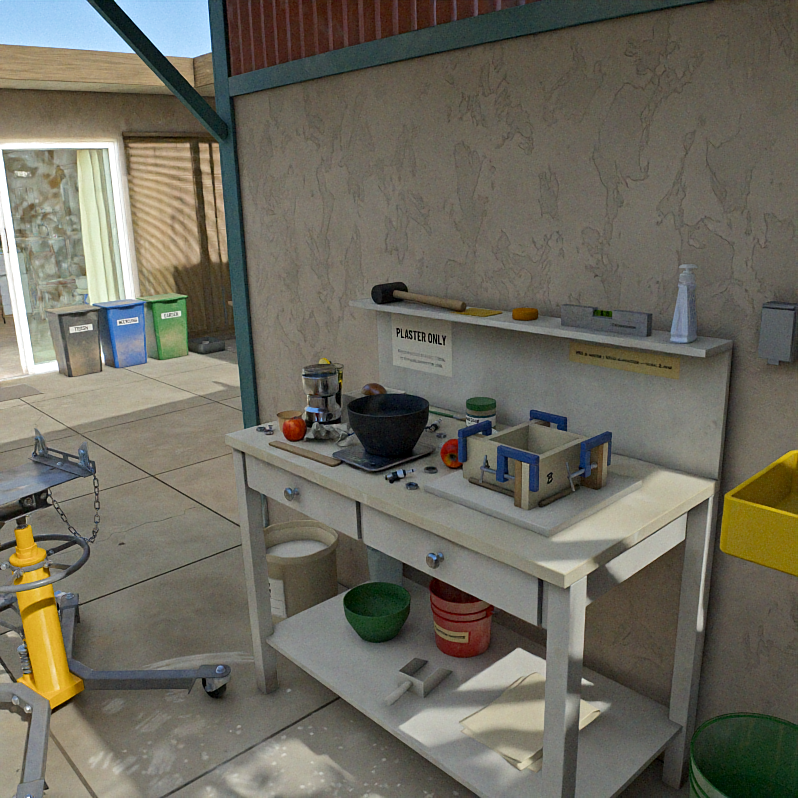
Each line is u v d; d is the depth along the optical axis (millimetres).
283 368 2963
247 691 2343
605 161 1756
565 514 1491
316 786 1952
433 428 2075
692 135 1590
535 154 1895
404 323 2333
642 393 1772
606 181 1766
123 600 2896
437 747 1803
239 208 2937
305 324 2790
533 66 1843
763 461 1626
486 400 2054
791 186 1465
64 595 2730
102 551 3306
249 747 2103
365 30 2222
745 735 1642
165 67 2662
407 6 2093
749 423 1633
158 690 2356
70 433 4995
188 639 2630
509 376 2065
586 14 1689
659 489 1640
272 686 2337
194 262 7740
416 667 2091
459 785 1941
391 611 2342
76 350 6549
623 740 1800
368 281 2476
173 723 2203
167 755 2073
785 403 1565
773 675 1708
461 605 2089
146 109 6954
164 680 2260
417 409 1938
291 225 2726
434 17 2022
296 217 2694
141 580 3046
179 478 4141
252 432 2123
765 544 688
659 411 1748
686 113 1589
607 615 2034
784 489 817
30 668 2252
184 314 7184
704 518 1684
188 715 2237
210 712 2249
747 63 1475
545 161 1878
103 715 2242
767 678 1720
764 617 1697
